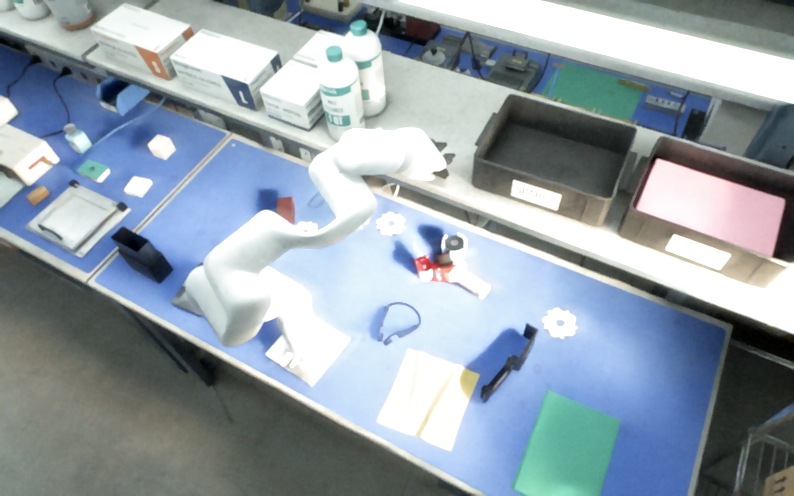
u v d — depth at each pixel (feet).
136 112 7.355
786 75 1.662
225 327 3.301
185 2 5.304
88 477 7.615
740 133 5.434
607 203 3.340
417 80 4.478
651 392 4.868
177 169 6.717
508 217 3.682
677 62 1.787
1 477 7.672
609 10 1.783
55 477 7.637
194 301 3.656
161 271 5.712
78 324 9.008
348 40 3.811
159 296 5.692
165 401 8.186
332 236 3.078
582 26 1.857
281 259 5.882
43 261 6.550
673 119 6.965
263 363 5.210
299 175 6.561
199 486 7.476
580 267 5.647
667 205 3.434
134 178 6.594
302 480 7.454
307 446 7.709
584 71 7.568
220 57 4.323
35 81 7.842
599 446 4.610
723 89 3.949
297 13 8.717
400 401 4.933
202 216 6.275
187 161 6.786
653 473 4.488
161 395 8.243
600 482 4.455
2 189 6.624
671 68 1.819
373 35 3.834
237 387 8.256
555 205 3.549
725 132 5.503
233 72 4.208
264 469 7.561
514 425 4.764
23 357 8.715
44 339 8.880
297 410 8.010
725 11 1.668
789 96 1.702
